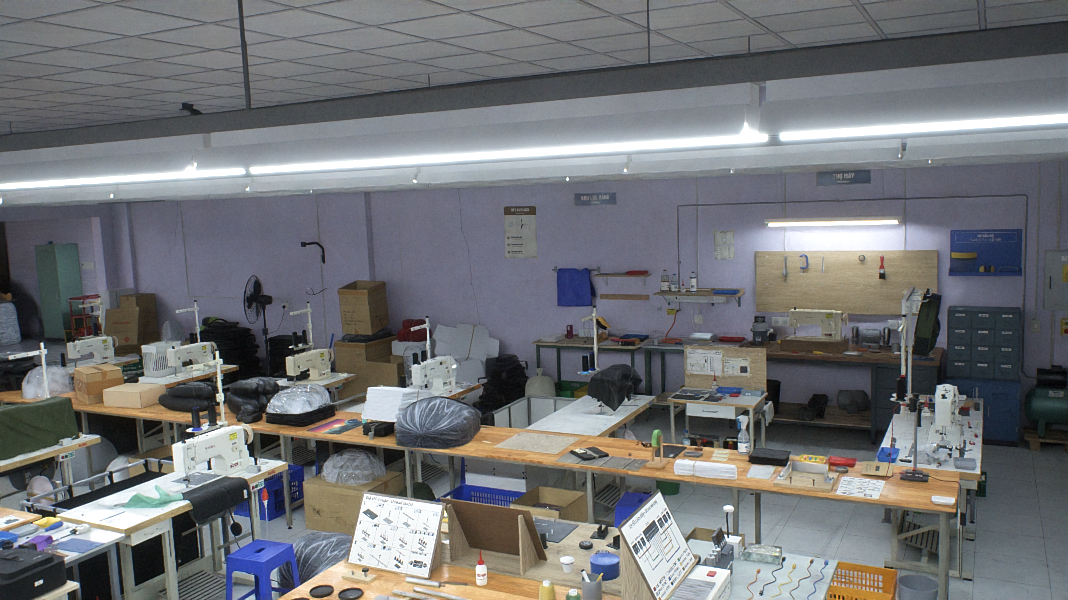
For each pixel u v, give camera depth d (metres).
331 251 11.347
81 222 16.434
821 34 5.791
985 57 1.241
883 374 7.917
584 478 7.166
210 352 8.935
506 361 9.663
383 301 10.690
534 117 1.563
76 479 7.747
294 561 5.081
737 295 8.818
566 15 4.820
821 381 8.843
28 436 6.082
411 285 10.988
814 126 1.300
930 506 4.426
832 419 8.297
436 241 10.734
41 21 4.430
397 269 11.054
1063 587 5.129
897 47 1.291
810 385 8.898
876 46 1.304
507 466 6.300
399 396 6.174
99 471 7.614
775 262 8.866
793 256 8.777
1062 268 7.641
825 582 3.545
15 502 7.397
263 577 4.848
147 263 13.130
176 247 12.806
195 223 12.568
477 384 7.693
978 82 1.241
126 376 8.271
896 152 3.607
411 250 10.920
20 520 4.752
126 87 6.945
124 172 1.992
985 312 8.041
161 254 12.968
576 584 3.618
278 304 12.041
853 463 5.127
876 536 5.968
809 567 3.688
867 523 6.200
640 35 5.548
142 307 12.911
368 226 11.084
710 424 8.929
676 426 8.906
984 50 1.241
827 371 8.804
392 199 10.953
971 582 5.239
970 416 6.036
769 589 3.504
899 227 8.330
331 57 5.912
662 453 5.247
